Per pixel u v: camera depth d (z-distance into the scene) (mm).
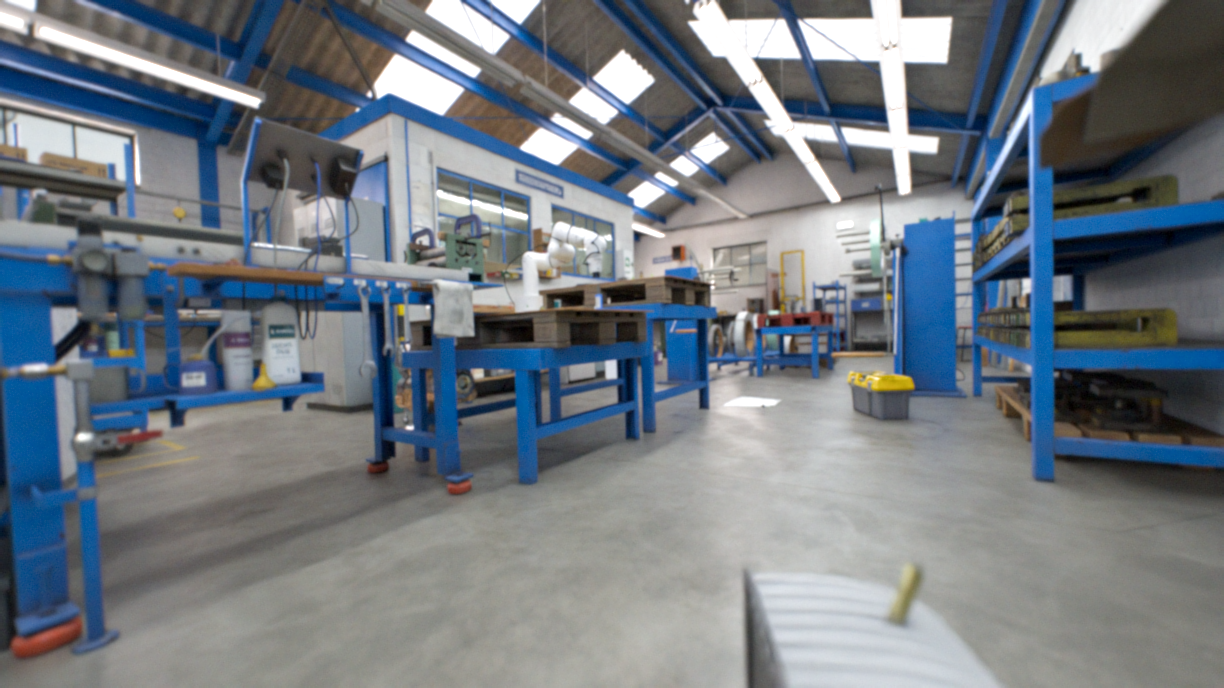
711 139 10378
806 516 1589
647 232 12430
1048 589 1108
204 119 5459
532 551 1415
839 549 1347
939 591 1118
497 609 1121
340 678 911
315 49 5397
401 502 1895
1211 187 1957
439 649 984
